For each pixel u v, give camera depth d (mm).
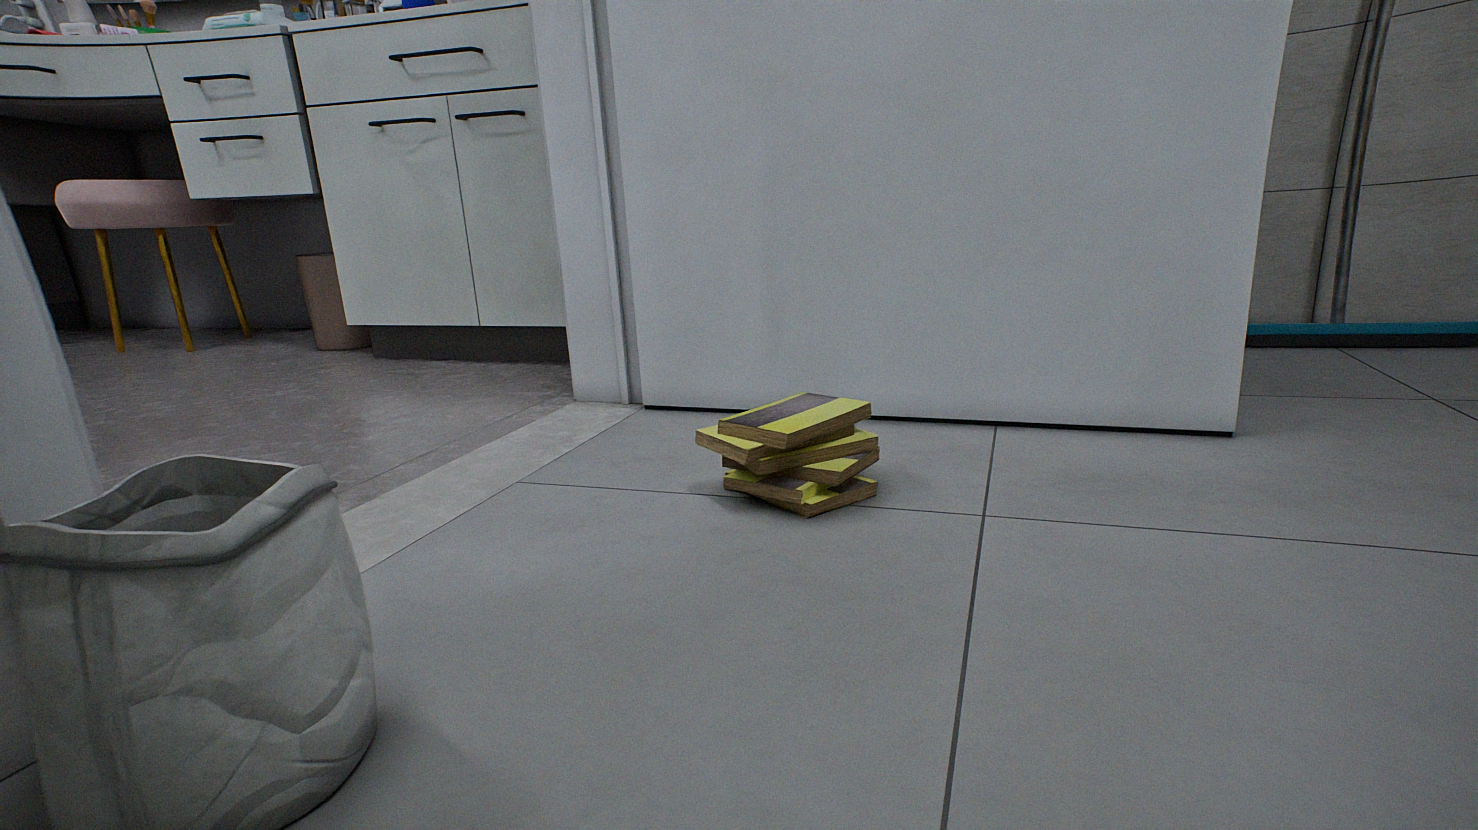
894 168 1198
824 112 1211
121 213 2186
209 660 467
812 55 1196
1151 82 1065
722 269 1330
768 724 577
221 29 1897
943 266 1210
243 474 572
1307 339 1665
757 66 1227
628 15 1273
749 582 785
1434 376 1407
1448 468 999
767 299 1317
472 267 1866
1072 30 1079
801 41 1196
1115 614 701
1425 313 1754
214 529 461
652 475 1102
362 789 537
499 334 1960
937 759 536
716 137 1276
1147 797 498
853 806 499
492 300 1873
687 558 844
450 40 1735
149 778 472
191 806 479
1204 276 1101
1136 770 520
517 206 1790
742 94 1245
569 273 1470
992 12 1104
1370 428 1155
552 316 1836
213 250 2719
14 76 2110
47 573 453
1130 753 535
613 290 1440
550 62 1377
